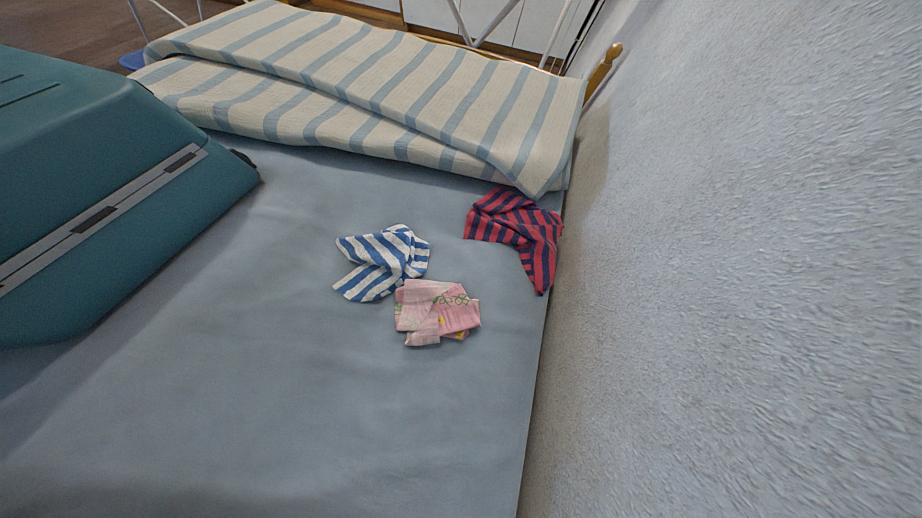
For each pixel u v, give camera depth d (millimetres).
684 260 250
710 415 181
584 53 1204
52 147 231
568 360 378
